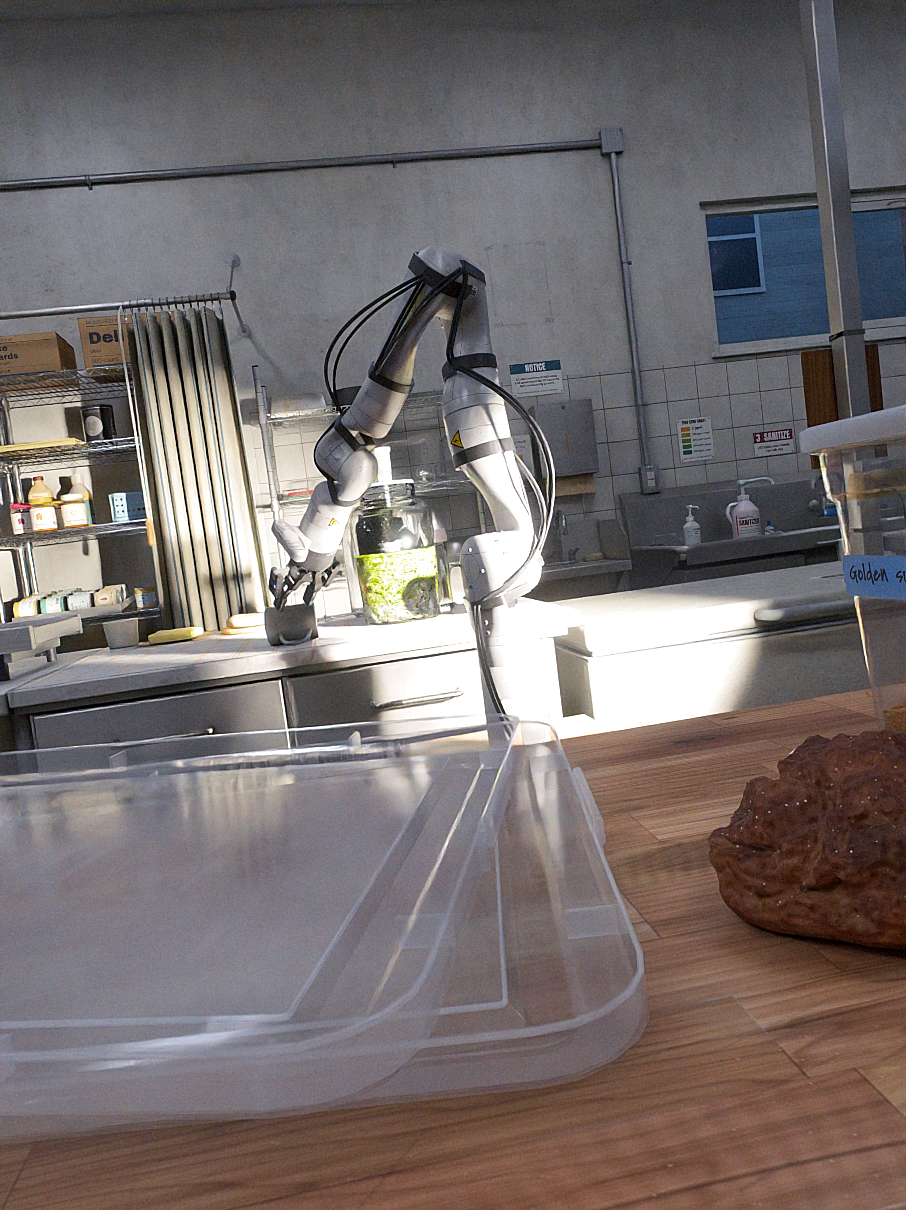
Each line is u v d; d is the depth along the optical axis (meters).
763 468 4.251
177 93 3.780
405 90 3.915
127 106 3.754
